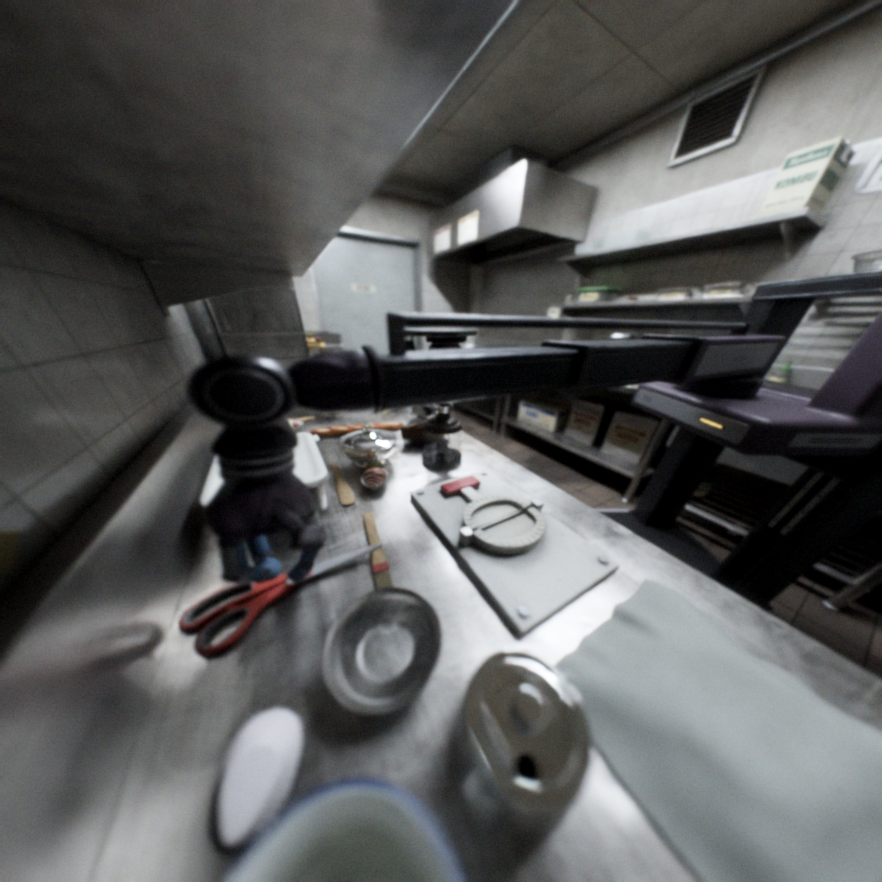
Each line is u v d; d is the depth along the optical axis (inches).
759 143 47.97
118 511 9.94
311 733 8.18
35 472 8.67
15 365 9.01
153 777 7.35
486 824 6.76
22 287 10.12
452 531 15.40
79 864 5.90
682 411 24.79
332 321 108.60
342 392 9.08
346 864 5.71
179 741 7.98
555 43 44.81
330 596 12.22
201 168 7.82
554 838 6.59
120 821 6.70
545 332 95.07
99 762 6.87
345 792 4.74
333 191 9.08
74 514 9.59
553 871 6.20
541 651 10.33
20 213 11.00
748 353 21.03
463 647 10.41
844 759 7.11
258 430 8.59
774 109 45.87
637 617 10.94
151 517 11.66
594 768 7.64
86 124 6.09
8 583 7.15
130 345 16.40
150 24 3.97
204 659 9.89
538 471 74.55
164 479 13.49
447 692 9.14
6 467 7.88
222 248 17.02
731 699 8.21
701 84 52.12
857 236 42.31
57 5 3.75
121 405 13.92
